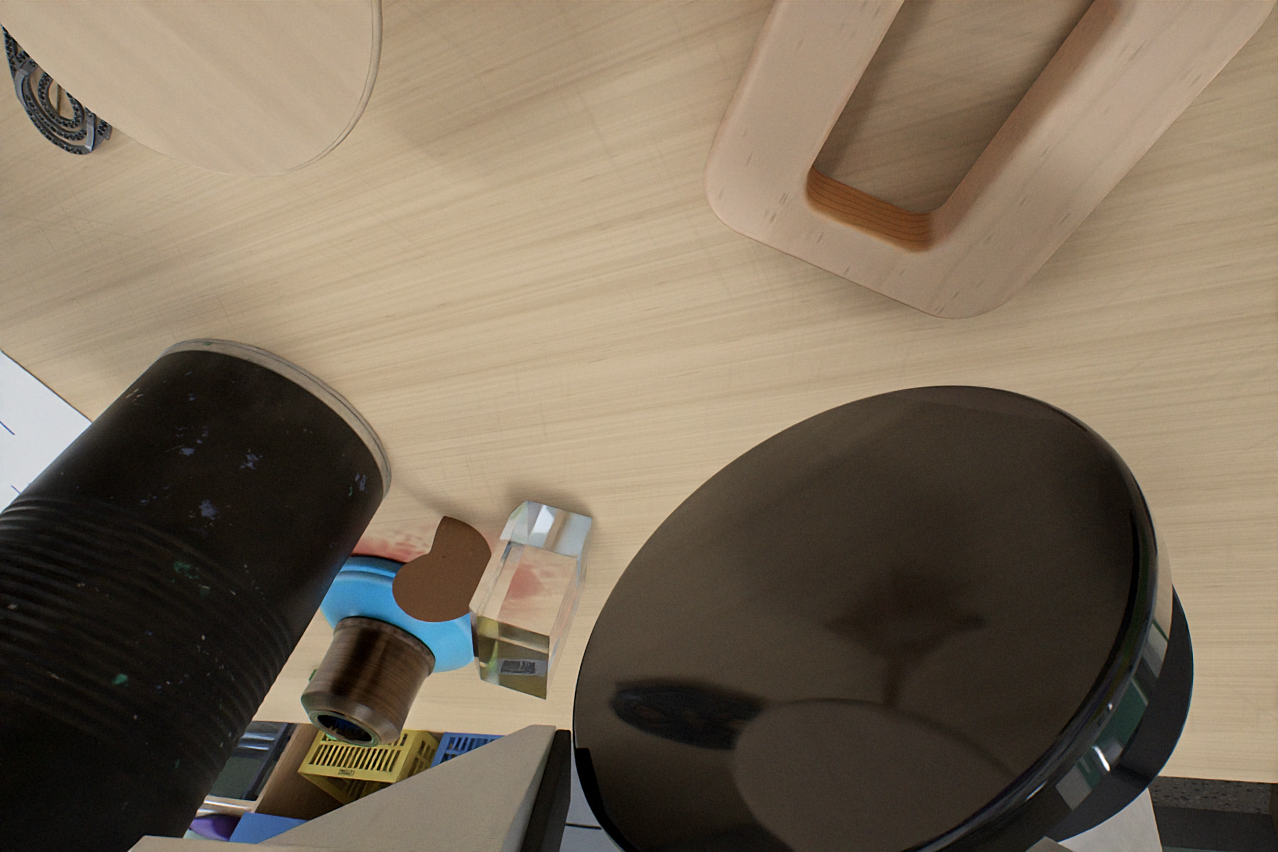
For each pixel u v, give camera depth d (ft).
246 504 0.794
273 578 0.800
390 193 0.698
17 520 0.725
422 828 0.236
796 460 0.390
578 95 0.591
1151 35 0.423
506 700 1.430
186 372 0.863
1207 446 0.669
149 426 0.804
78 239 0.844
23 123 0.748
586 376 0.797
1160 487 0.712
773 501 0.374
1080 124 0.463
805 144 0.512
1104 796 0.402
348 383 0.902
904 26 0.503
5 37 0.665
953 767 0.220
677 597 0.363
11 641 0.639
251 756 9.557
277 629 0.810
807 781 0.245
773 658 0.295
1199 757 0.999
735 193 0.549
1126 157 0.469
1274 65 0.468
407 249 0.739
